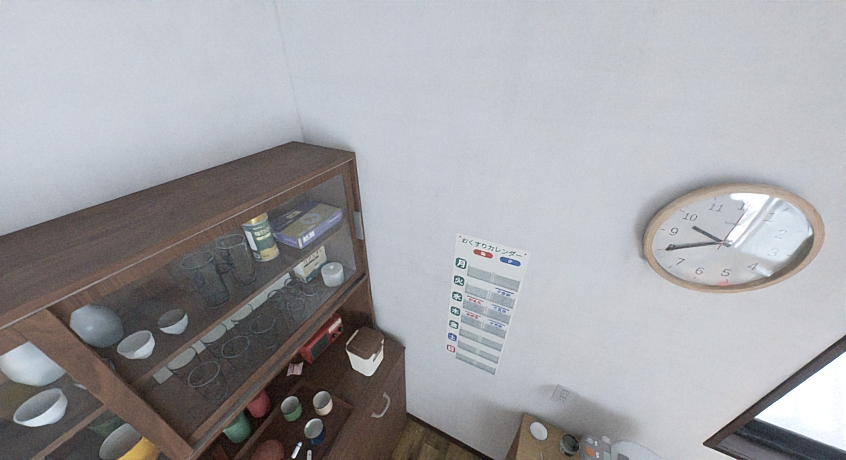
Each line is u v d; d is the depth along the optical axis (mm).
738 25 497
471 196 892
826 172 536
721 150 585
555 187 767
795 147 538
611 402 1056
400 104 846
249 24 817
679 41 537
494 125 758
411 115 848
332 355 1368
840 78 477
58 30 526
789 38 480
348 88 897
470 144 812
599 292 860
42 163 548
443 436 1817
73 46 546
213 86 775
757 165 573
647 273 771
